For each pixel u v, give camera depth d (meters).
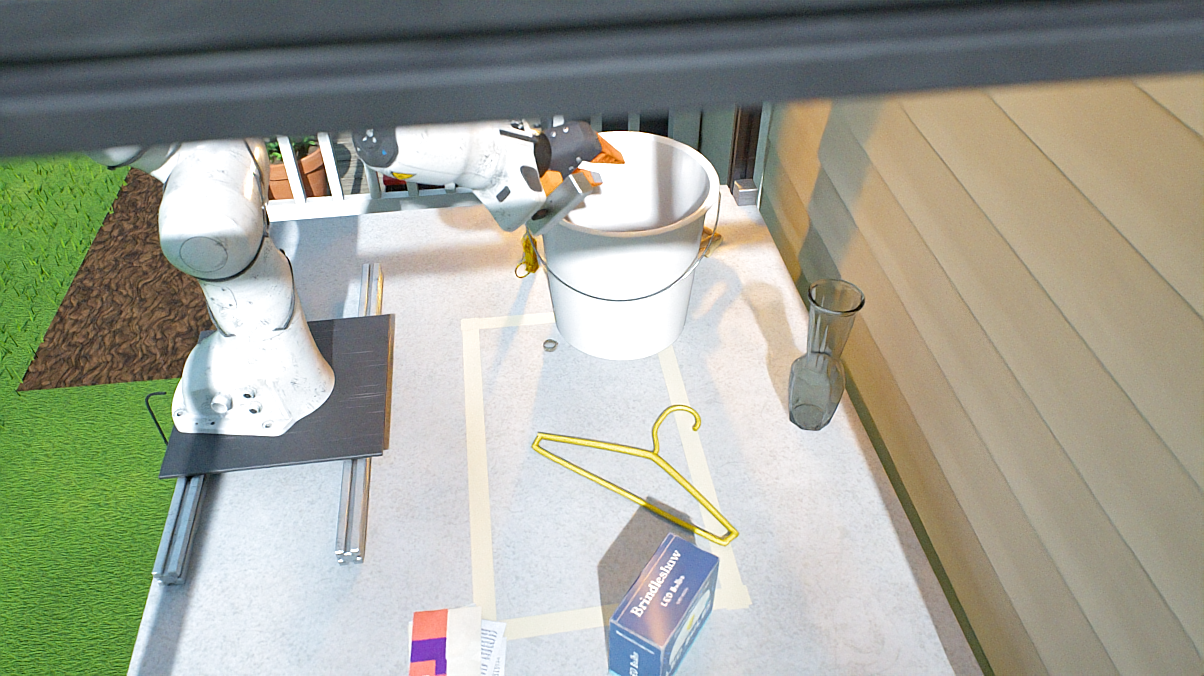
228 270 1.000
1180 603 0.755
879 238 1.315
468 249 1.596
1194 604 0.740
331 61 0.211
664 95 0.219
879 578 1.087
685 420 1.283
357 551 1.090
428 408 1.305
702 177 1.317
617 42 0.217
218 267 0.987
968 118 1.039
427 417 1.292
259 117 0.208
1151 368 0.768
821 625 1.041
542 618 1.050
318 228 1.649
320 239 1.623
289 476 1.213
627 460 1.229
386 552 1.121
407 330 1.434
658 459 1.217
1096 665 0.884
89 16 0.188
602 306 1.295
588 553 1.117
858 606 1.059
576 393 1.326
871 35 0.222
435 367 1.370
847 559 1.107
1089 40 0.224
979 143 1.018
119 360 2.671
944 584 1.205
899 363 1.281
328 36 0.198
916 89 0.227
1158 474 0.774
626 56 0.214
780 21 0.219
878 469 1.214
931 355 1.188
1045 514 0.945
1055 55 0.226
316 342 1.361
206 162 1.013
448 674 0.996
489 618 1.051
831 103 1.473
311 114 0.210
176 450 1.201
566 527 1.147
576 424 1.280
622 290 1.266
